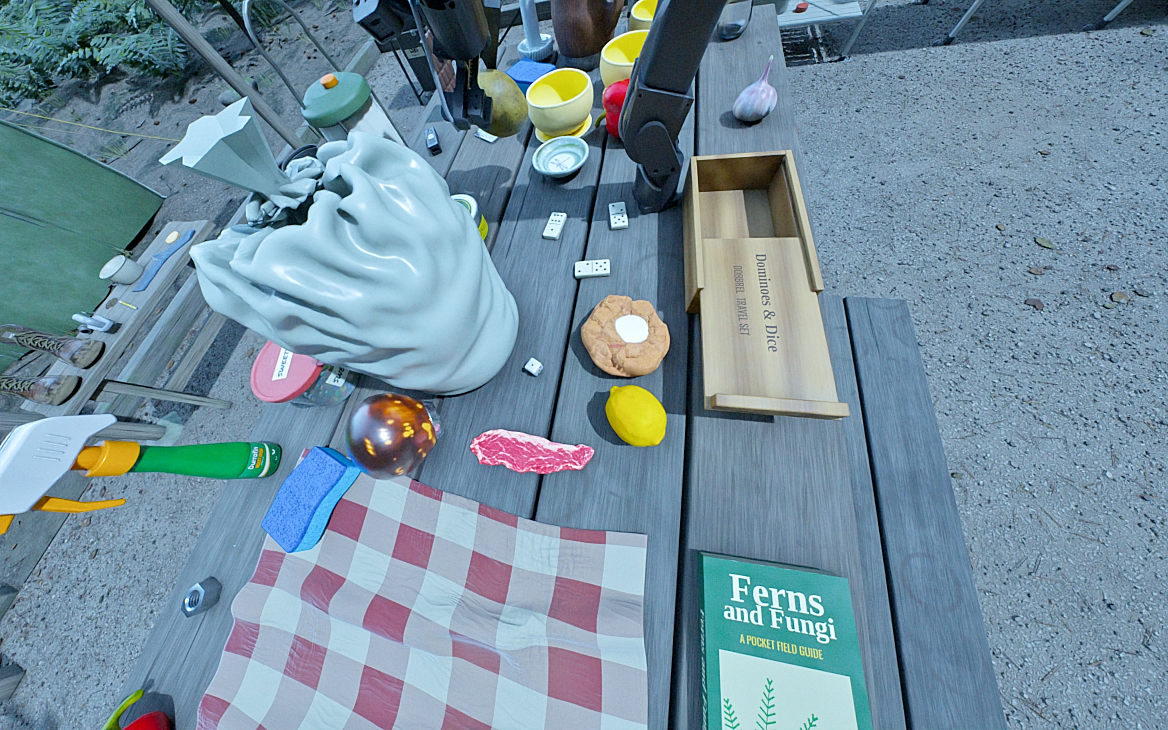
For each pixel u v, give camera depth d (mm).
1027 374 841
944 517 446
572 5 466
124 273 1143
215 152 136
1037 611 666
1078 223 966
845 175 1219
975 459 794
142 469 255
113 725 255
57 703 1035
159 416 1486
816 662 196
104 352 1035
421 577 280
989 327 904
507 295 312
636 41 478
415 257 179
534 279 387
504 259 410
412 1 224
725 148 409
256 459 333
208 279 158
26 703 1058
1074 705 605
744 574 222
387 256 173
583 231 402
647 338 299
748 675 200
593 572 255
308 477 310
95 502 227
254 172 155
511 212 443
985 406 833
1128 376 791
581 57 529
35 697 1060
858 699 186
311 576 295
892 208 1122
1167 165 977
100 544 1262
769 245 288
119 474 242
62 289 1842
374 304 177
